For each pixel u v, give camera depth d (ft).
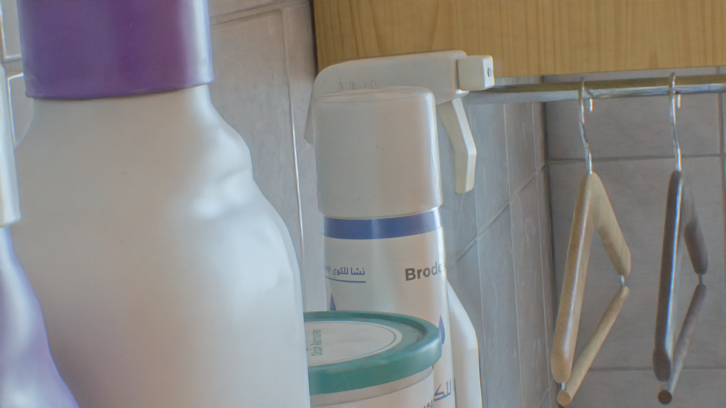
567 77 7.131
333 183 2.705
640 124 7.098
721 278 7.121
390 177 2.678
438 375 2.749
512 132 6.414
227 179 1.849
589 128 7.143
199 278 1.718
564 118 7.158
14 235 1.715
